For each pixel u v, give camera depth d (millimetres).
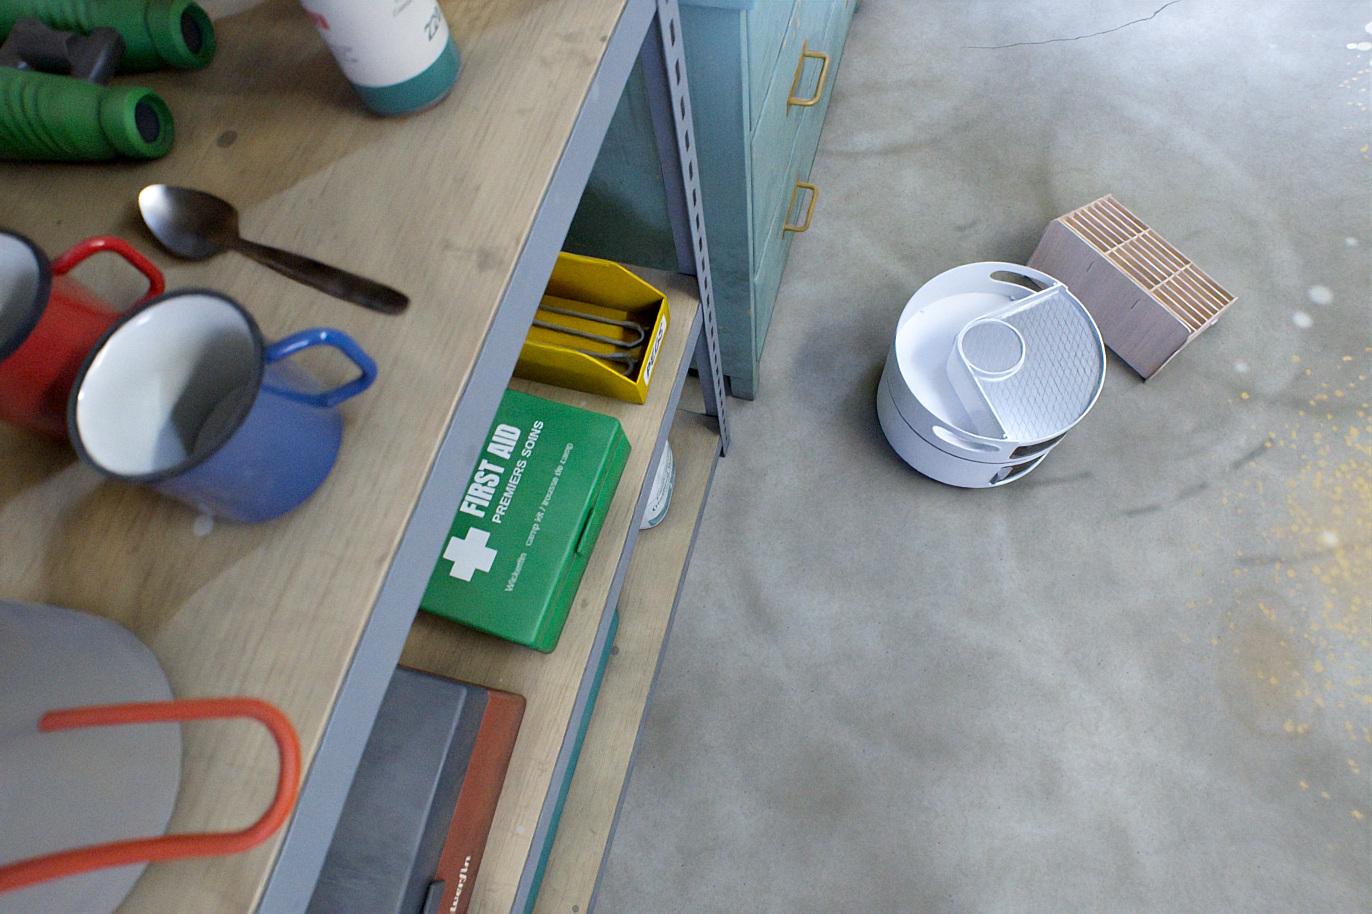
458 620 702
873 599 1264
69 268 361
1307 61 1603
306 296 420
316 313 414
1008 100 1636
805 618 1263
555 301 912
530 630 691
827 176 1603
